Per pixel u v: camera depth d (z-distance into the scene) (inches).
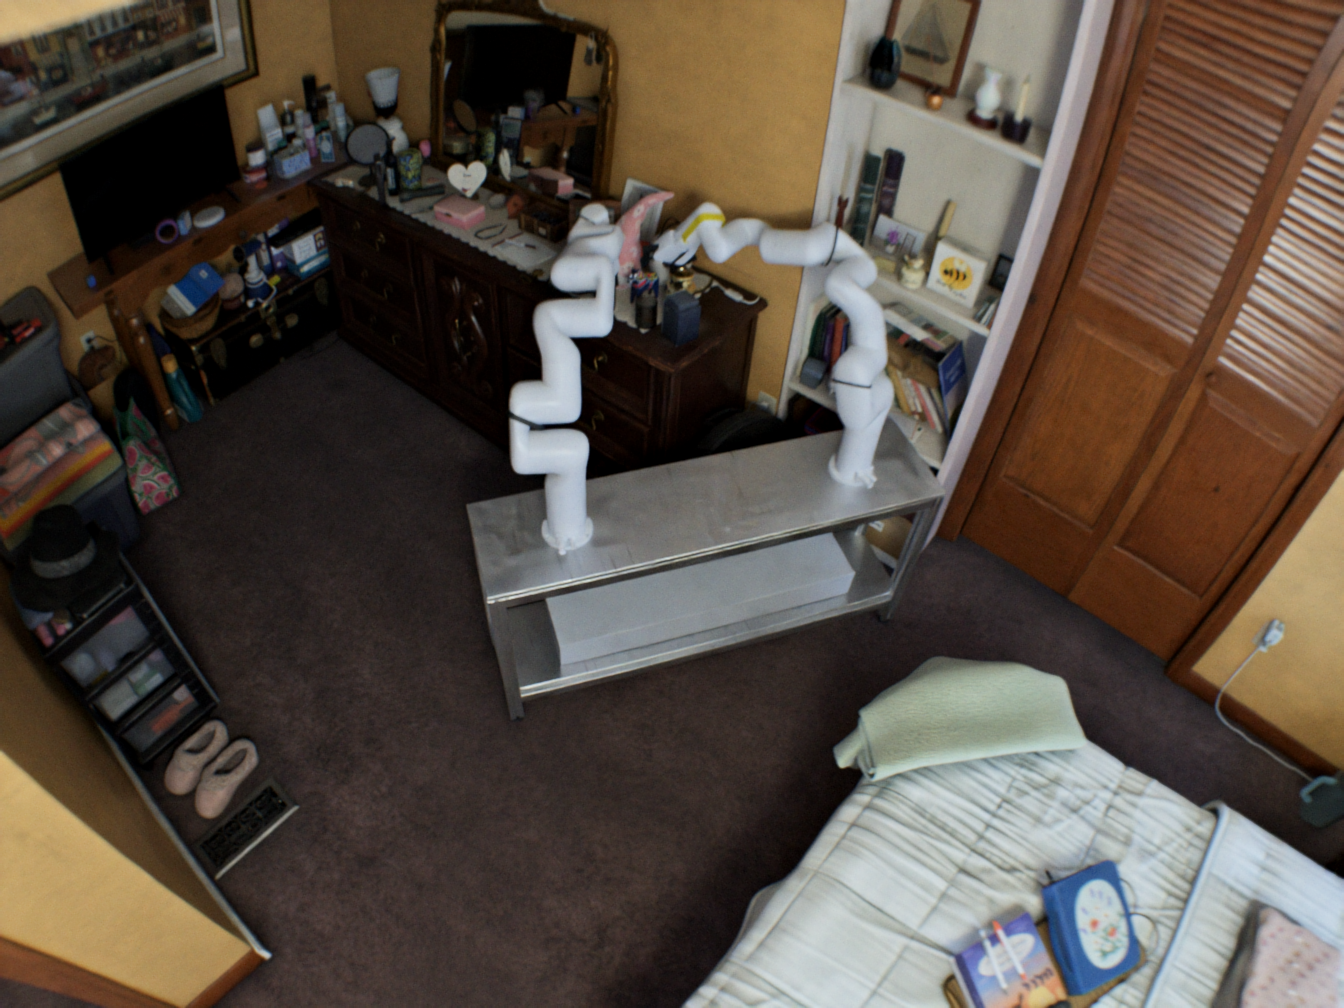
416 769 87.71
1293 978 46.62
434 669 96.64
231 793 82.43
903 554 95.33
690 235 82.42
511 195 106.26
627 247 93.50
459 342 112.65
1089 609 105.04
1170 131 65.34
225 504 112.13
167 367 116.92
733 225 81.60
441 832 82.93
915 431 99.05
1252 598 84.17
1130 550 95.87
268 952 70.50
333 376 132.21
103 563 68.73
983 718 66.61
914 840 60.57
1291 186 58.91
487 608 93.01
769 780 89.26
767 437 98.34
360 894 77.15
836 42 73.13
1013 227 82.53
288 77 121.12
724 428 95.99
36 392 96.22
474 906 77.65
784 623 97.19
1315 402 68.12
